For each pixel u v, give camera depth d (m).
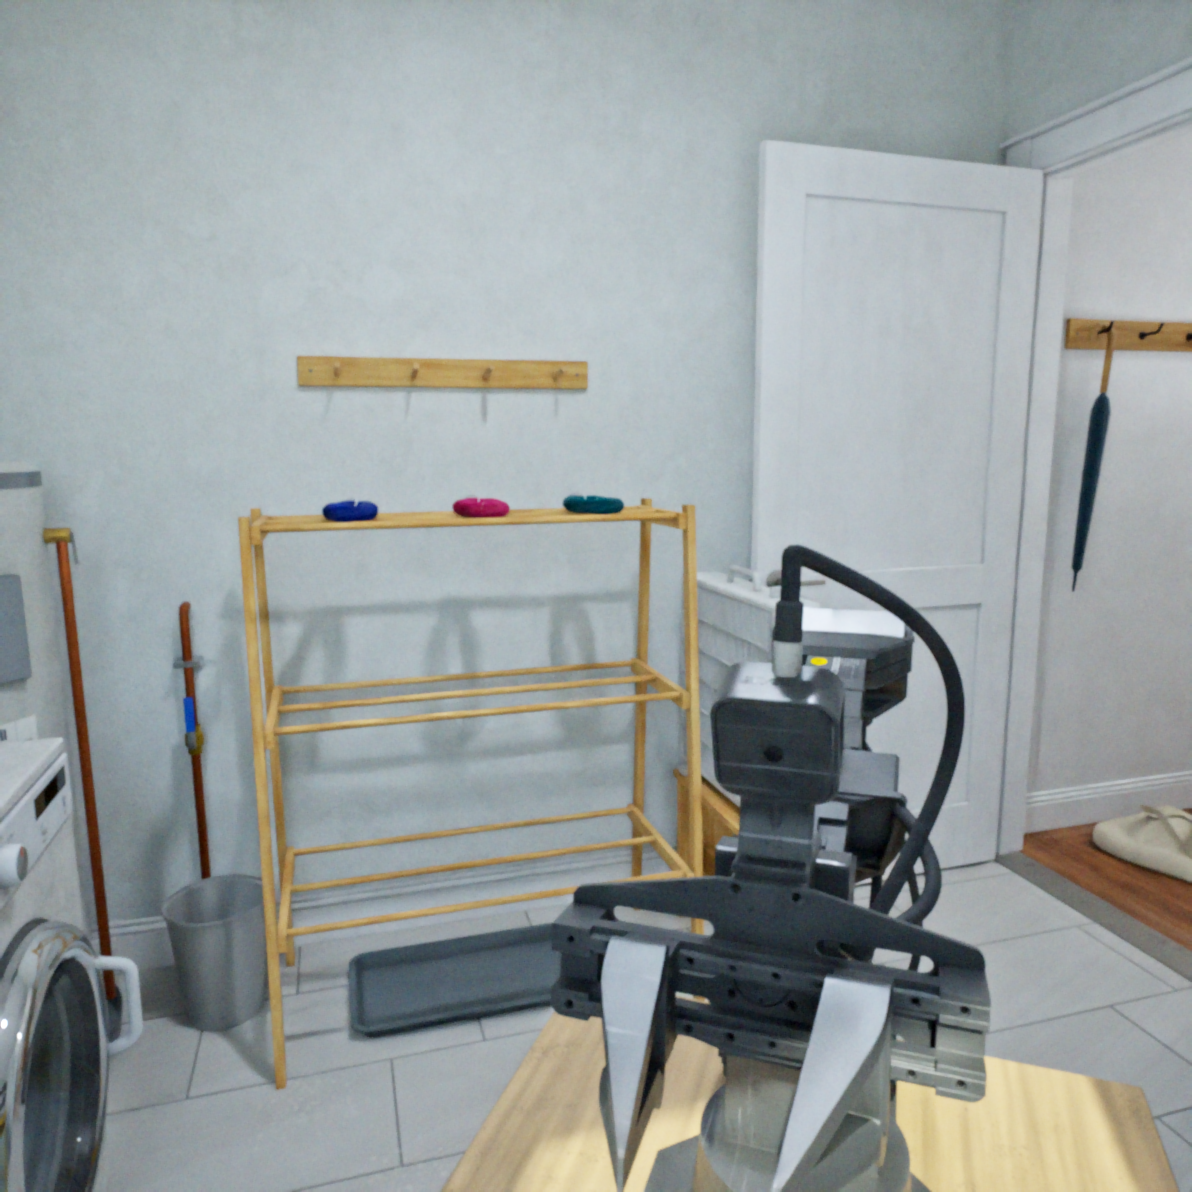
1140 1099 0.682
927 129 2.512
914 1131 0.651
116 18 1.934
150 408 2.070
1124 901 2.550
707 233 2.379
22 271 1.957
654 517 1.978
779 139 2.395
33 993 1.086
